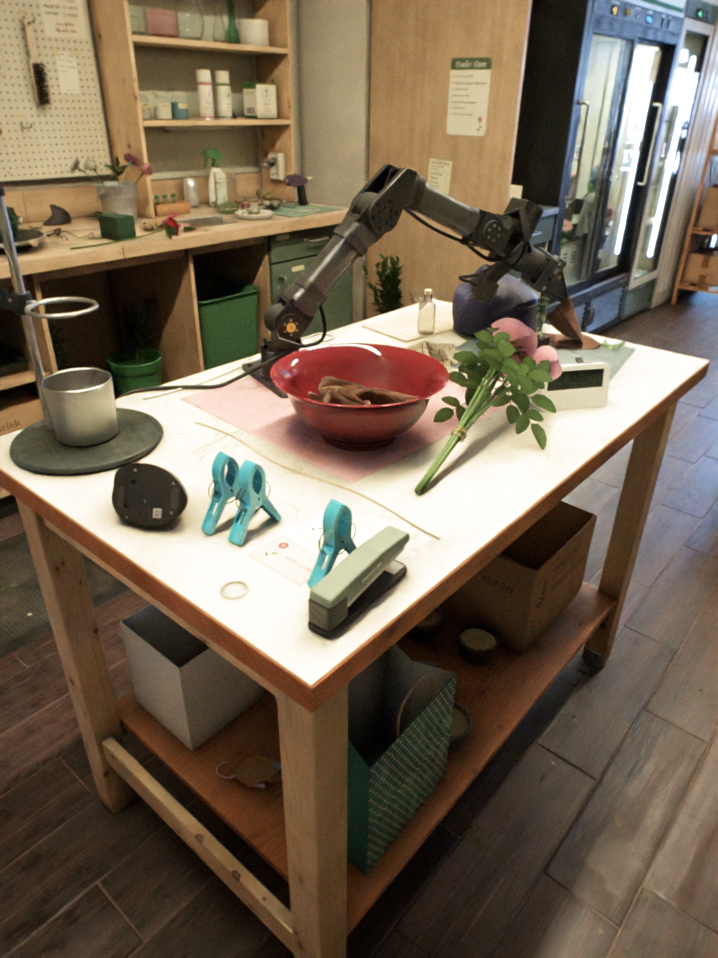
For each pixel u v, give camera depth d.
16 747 1.603
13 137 2.567
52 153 2.692
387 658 1.241
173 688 1.253
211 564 0.797
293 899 0.955
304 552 0.820
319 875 0.875
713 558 2.331
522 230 1.374
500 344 1.002
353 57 3.273
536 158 3.437
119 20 2.548
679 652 1.928
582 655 1.888
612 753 1.622
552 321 1.494
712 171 5.197
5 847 1.391
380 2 3.100
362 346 1.174
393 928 1.272
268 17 3.120
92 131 2.782
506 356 1.017
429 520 0.890
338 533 0.741
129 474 0.851
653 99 4.035
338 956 1.028
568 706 1.746
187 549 0.822
